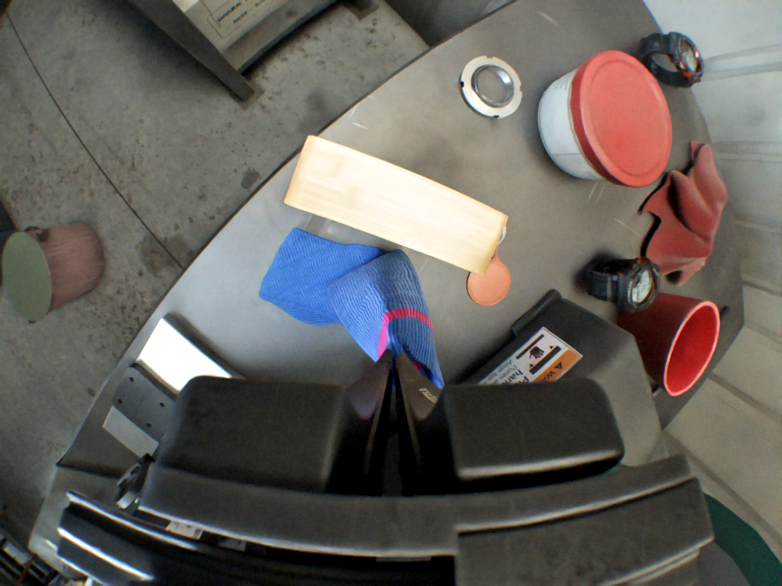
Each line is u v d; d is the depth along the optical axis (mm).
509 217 281
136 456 304
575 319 254
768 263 370
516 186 274
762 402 308
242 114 939
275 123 967
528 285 304
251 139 971
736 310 387
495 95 247
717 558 54
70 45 679
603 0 221
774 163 258
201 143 944
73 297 853
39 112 736
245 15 606
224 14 545
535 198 279
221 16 544
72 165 854
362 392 86
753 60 192
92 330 1058
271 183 247
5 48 540
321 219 261
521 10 223
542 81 247
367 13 880
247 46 696
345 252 267
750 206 356
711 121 338
